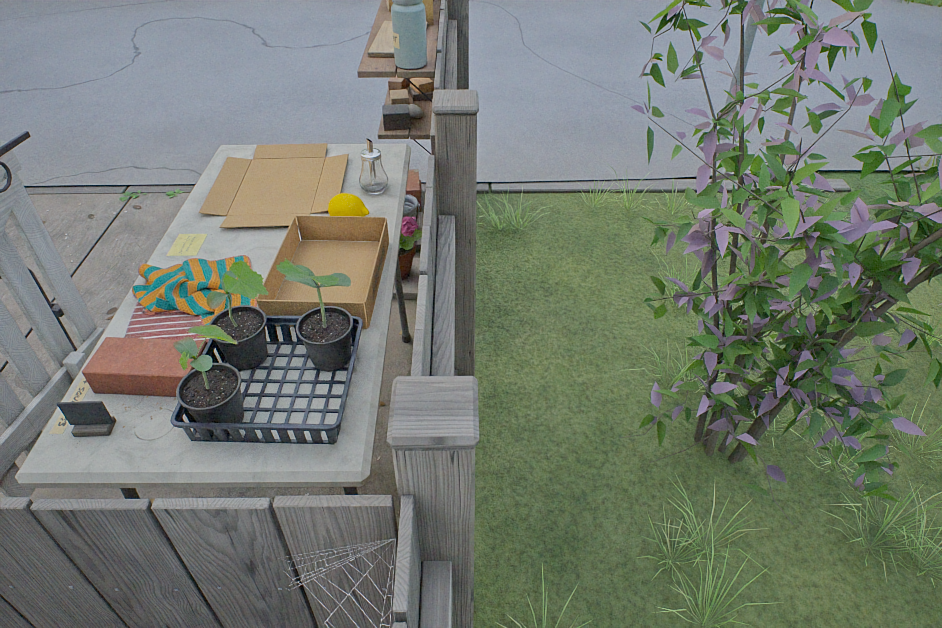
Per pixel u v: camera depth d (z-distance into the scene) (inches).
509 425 80.43
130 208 118.13
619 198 122.35
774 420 74.71
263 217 61.76
